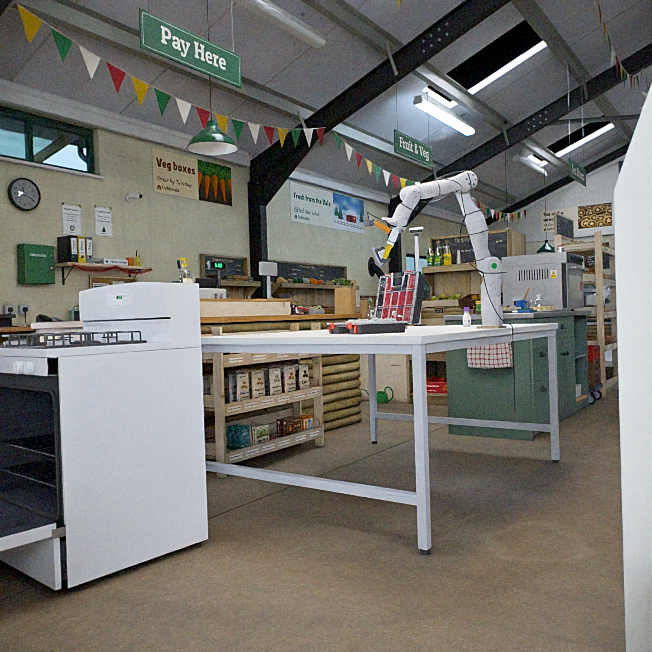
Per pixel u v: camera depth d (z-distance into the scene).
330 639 1.765
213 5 5.759
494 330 2.911
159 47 4.391
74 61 5.834
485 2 6.664
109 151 6.712
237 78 5.047
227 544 2.541
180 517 2.451
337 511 2.925
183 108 5.840
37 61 5.680
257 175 8.487
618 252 0.518
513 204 14.679
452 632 1.781
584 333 5.808
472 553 2.361
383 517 2.816
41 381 2.221
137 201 7.001
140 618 1.928
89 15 5.375
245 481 3.524
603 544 2.408
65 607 2.020
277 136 8.370
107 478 2.225
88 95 6.342
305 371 4.374
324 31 6.643
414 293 2.894
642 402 0.511
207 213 7.888
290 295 8.335
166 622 1.896
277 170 8.292
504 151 11.675
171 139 7.328
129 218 6.908
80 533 2.148
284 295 8.230
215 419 3.637
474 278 6.642
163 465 2.398
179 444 2.453
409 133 9.621
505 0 6.543
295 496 3.195
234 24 6.086
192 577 2.224
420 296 2.832
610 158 13.533
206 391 3.749
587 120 10.917
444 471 3.602
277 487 3.377
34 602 2.064
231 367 4.105
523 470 3.566
